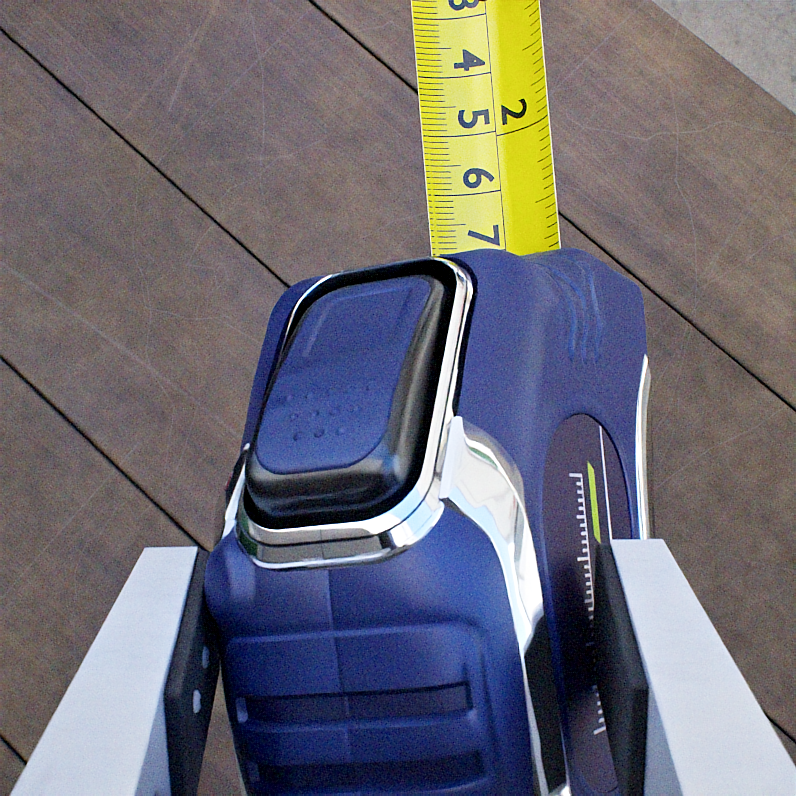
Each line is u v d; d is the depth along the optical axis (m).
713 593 0.353
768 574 0.355
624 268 0.377
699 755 0.156
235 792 0.341
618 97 0.388
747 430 0.364
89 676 0.171
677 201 0.380
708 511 0.359
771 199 0.380
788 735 0.345
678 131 0.386
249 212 0.380
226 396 0.367
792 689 0.347
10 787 0.342
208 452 0.363
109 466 0.362
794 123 0.386
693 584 0.354
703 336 0.371
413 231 0.379
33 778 0.154
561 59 0.391
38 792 0.152
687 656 0.173
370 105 0.388
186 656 0.176
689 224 0.379
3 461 0.363
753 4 1.295
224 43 0.393
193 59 0.392
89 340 0.371
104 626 0.180
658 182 0.382
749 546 0.356
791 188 0.381
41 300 0.374
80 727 0.162
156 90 0.390
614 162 0.383
